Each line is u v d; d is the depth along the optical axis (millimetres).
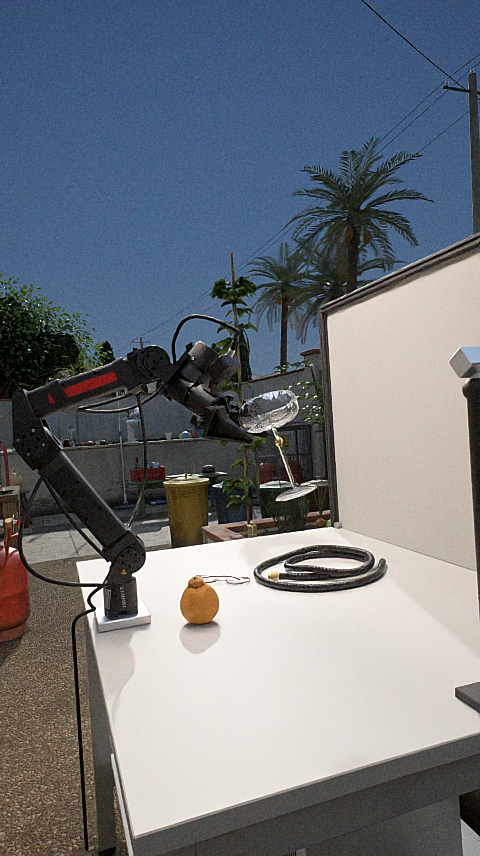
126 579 978
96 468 7754
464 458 1187
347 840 950
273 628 928
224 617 994
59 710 2233
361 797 564
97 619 980
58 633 3080
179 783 546
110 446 7803
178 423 11454
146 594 1160
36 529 6473
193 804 515
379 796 571
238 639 891
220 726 641
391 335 1403
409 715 640
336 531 1666
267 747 595
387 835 976
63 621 3269
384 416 1456
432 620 921
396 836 982
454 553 1237
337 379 1676
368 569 1194
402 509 1409
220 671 781
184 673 782
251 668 784
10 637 3031
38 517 7396
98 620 974
